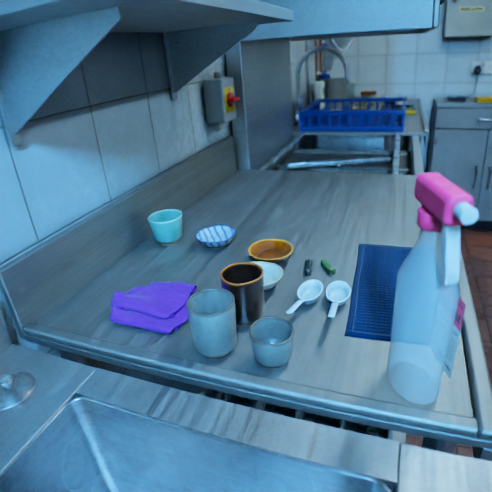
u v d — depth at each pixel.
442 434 0.409
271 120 1.603
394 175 1.221
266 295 0.678
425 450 0.392
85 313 0.669
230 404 0.471
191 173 1.110
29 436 0.444
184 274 0.766
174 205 1.039
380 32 1.615
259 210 1.039
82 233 0.734
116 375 0.529
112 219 0.812
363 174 1.253
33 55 0.517
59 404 0.487
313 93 2.529
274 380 0.483
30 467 0.435
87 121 0.748
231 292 0.576
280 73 1.669
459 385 0.465
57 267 0.683
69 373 0.538
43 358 0.570
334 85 2.506
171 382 1.139
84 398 0.495
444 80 2.626
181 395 0.490
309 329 0.587
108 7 0.445
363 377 0.493
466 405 0.437
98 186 0.794
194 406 0.473
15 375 0.529
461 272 0.667
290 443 0.416
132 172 0.894
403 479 0.367
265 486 0.437
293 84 2.132
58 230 0.705
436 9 1.011
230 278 0.623
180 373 0.519
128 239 0.868
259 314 0.601
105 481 0.563
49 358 0.569
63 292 0.700
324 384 0.488
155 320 0.614
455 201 0.331
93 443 0.530
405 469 0.376
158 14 0.568
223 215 1.027
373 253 0.776
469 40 2.469
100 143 0.787
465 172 2.552
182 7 0.518
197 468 0.471
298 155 1.898
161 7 0.497
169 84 1.003
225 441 0.426
